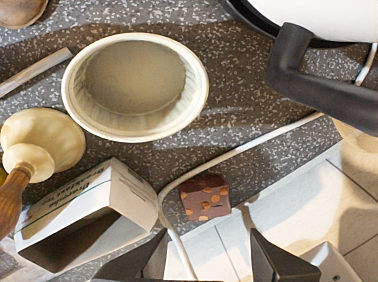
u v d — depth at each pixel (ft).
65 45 0.783
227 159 1.055
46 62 0.765
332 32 0.602
